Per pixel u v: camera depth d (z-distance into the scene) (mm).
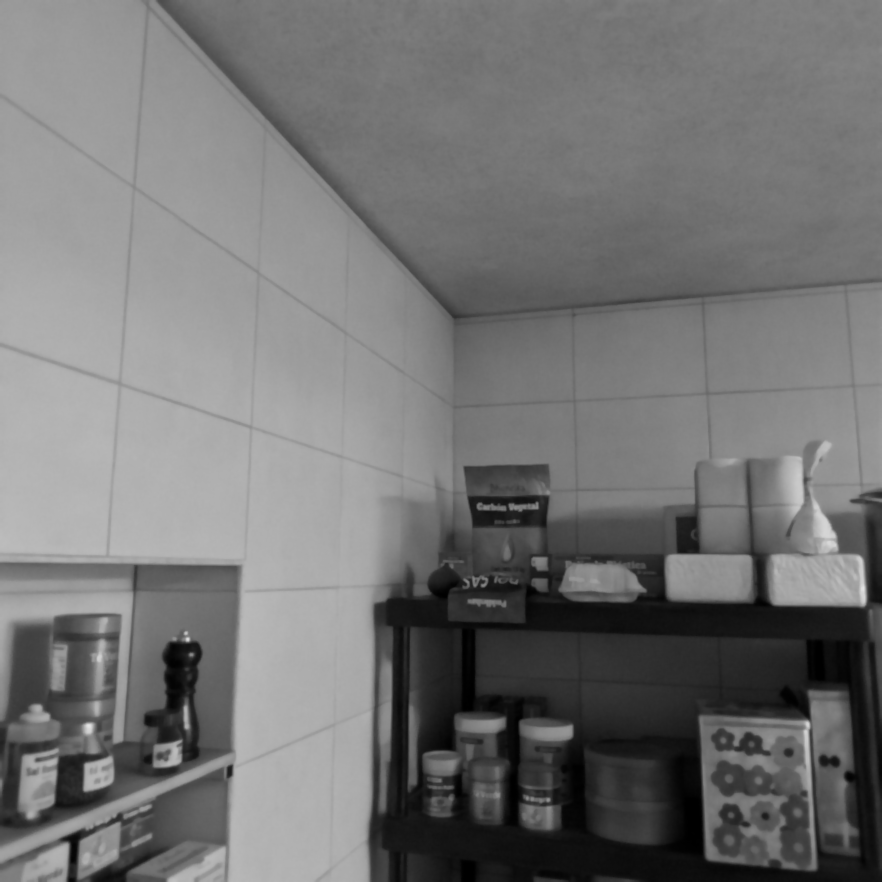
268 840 1252
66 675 990
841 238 1797
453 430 2343
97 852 1049
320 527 1471
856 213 1671
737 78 1217
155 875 1028
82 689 990
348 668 1566
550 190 1582
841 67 1188
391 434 1847
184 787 1182
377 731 1695
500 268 1995
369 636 1674
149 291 1024
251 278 1269
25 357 827
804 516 1472
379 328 1800
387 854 1721
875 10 1067
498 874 2113
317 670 1437
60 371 872
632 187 1567
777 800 1385
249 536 1233
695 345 2173
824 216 1686
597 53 1161
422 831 1583
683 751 1797
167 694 1119
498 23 1100
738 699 2006
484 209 1669
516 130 1367
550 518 2218
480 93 1262
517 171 1508
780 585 1455
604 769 1527
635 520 2149
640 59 1174
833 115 1313
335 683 1509
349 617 1581
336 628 1521
